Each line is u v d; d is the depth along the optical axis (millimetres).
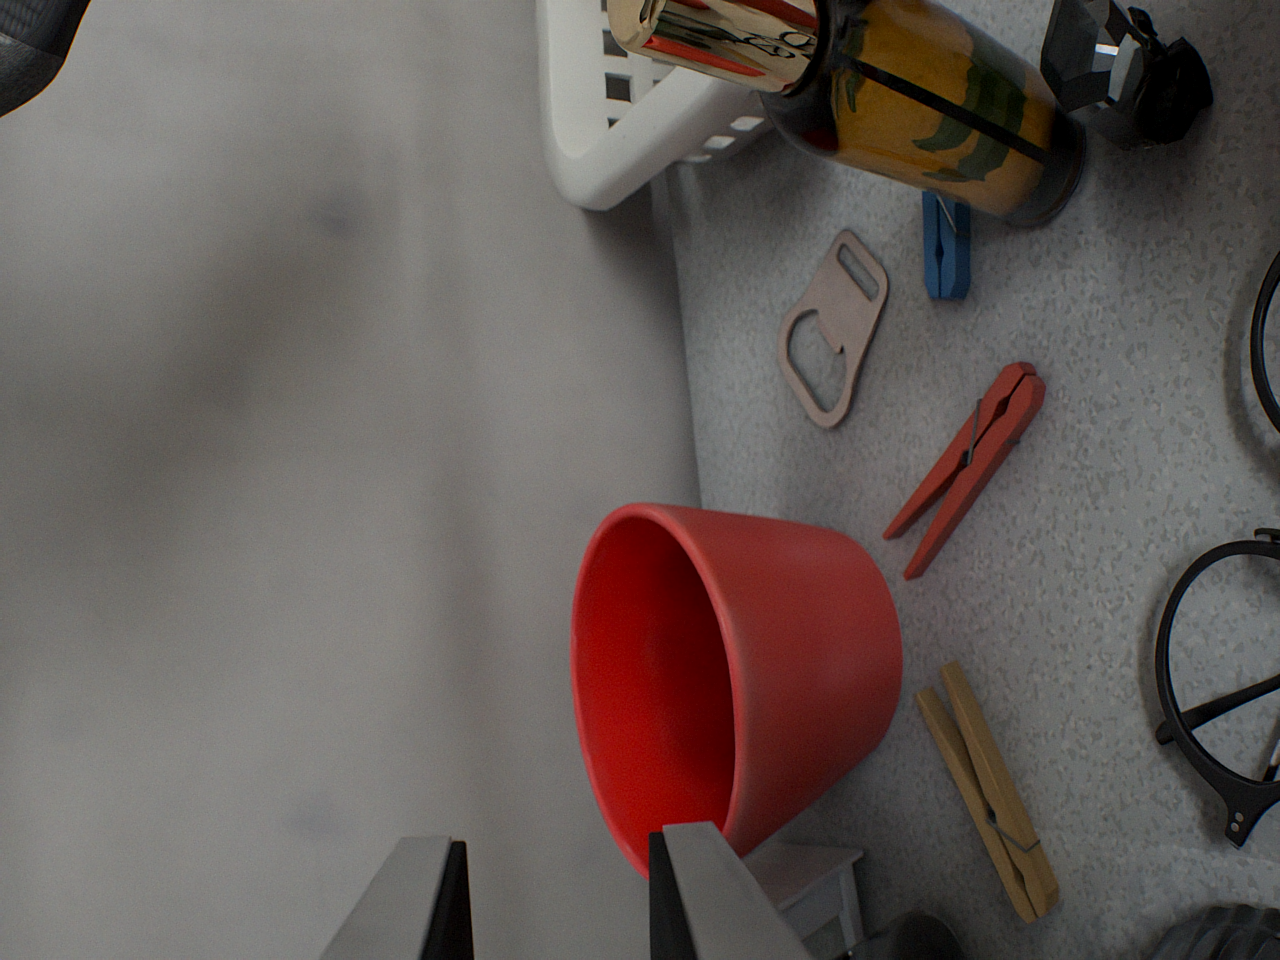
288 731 271
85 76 254
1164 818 186
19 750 219
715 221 359
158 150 268
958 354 246
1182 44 161
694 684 314
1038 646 223
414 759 296
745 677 208
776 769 217
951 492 241
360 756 285
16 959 211
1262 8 158
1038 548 222
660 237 400
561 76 321
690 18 130
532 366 349
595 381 366
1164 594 187
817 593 243
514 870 312
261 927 254
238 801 257
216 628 262
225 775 256
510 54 364
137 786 238
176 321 266
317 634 282
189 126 275
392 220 320
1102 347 201
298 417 289
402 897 77
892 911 276
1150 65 161
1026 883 215
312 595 283
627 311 382
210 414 270
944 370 252
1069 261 209
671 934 73
